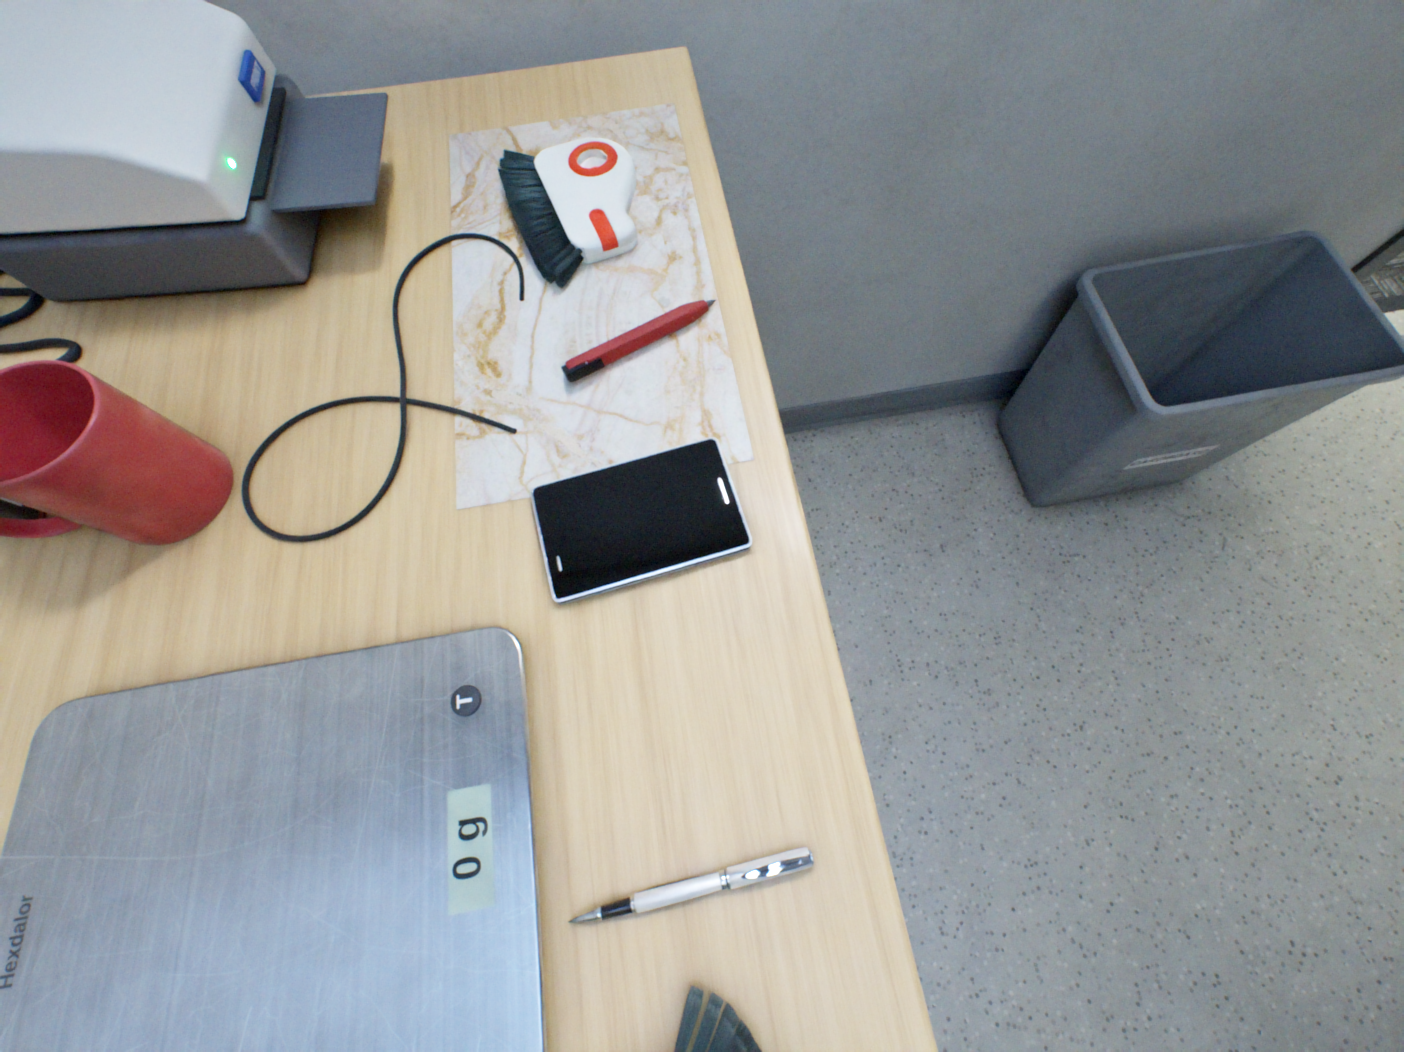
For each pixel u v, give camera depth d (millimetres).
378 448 443
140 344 483
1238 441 1168
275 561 412
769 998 315
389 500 427
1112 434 1055
